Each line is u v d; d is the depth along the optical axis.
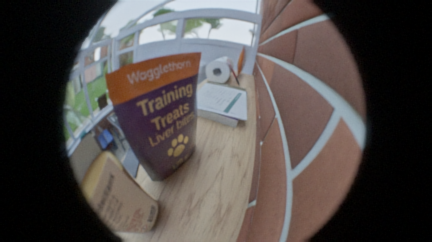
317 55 0.052
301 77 0.097
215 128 0.272
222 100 0.331
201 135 0.248
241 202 0.140
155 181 0.147
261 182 0.129
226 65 0.457
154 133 0.105
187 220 0.106
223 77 0.491
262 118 0.245
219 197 0.146
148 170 0.125
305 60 0.077
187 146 0.166
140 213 0.057
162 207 0.114
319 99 0.056
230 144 0.238
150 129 0.099
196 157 0.202
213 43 0.990
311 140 0.060
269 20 0.291
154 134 0.105
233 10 0.705
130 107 0.076
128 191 0.051
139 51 1.221
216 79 0.504
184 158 0.177
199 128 0.265
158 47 1.144
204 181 0.166
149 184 0.139
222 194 0.150
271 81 0.226
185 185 0.155
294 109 0.101
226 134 0.261
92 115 1.211
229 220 0.113
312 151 0.059
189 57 0.120
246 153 0.223
